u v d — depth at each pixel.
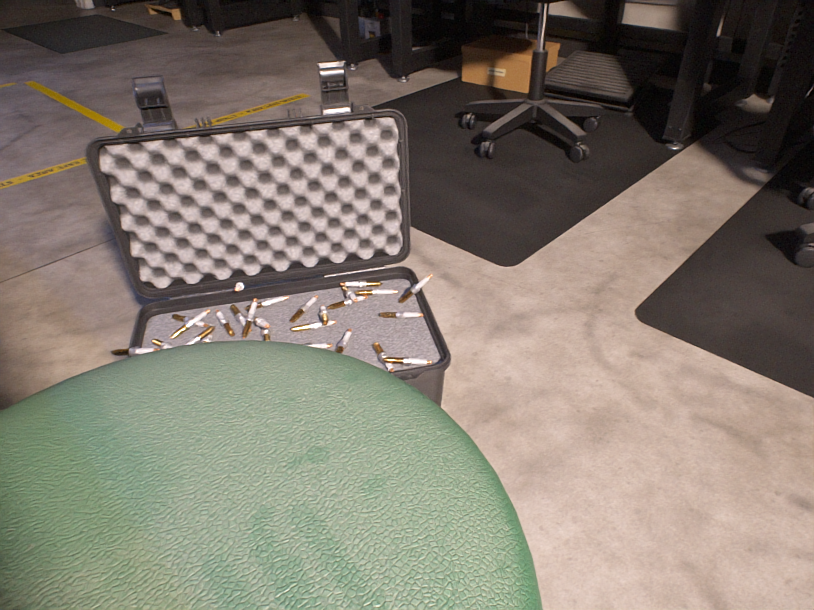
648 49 2.588
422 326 0.982
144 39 3.523
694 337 1.131
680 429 0.950
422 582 0.231
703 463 0.894
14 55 3.273
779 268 1.317
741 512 0.824
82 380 0.338
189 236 0.993
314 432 0.292
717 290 1.255
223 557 0.238
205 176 0.939
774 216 1.514
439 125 2.142
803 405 0.985
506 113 2.003
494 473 0.299
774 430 0.943
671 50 2.526
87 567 0.236
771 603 0.721
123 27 3.826
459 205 1.615
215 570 0.233
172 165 0.911
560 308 1.224
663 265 1.346
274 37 3.466
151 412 0.306
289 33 3.546
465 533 0.253
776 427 0.948
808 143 1.905
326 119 0.924
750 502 0.837
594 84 2.243
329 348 0.942
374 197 1.016
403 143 0.975
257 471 0.272
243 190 0.968
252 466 0.275
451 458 0.288
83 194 1.749
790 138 1.735
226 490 0.264
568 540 0.797
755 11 2.234
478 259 1.390
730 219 1.507
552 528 0.812
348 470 0.273
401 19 2.448
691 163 1.809
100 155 0.890
